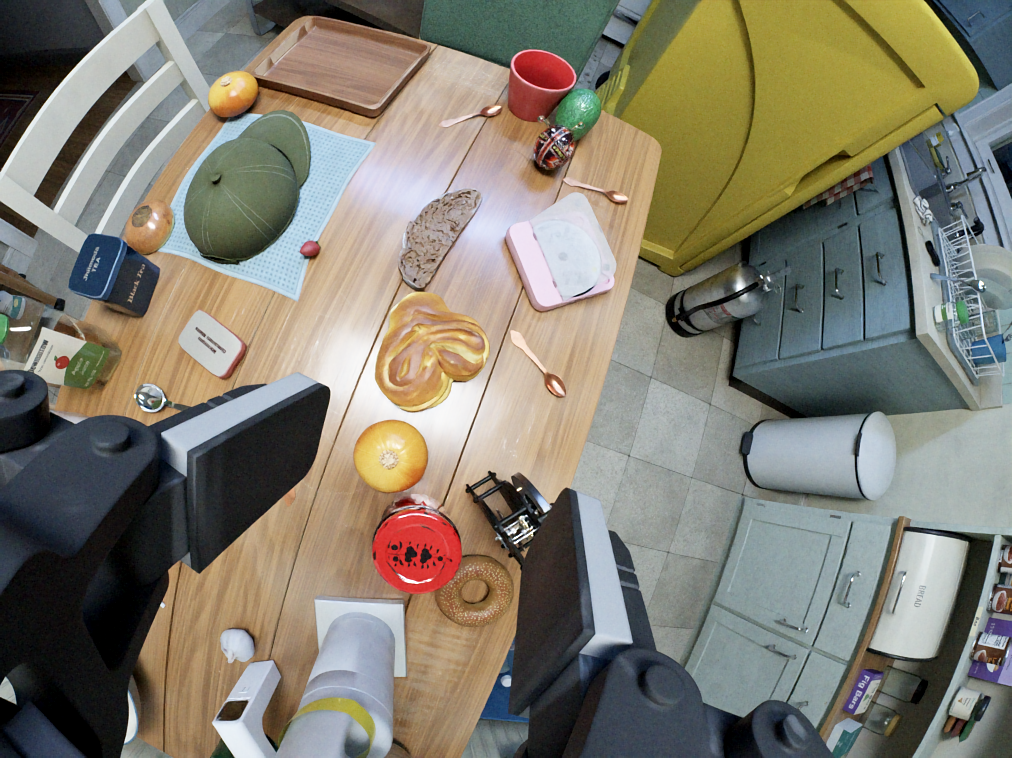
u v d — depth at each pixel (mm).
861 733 608
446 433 518
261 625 420
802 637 852
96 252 337
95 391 402
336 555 463
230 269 477
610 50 1700
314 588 448
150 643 365
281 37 539
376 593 466
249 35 1268
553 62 554
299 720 227
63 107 274
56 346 284
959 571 548
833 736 570
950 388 764
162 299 447
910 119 474
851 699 594
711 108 768
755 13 477
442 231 543
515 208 586
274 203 454
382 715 265
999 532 432
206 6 1146
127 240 415
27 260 893
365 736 239
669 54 671
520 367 552
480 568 469
